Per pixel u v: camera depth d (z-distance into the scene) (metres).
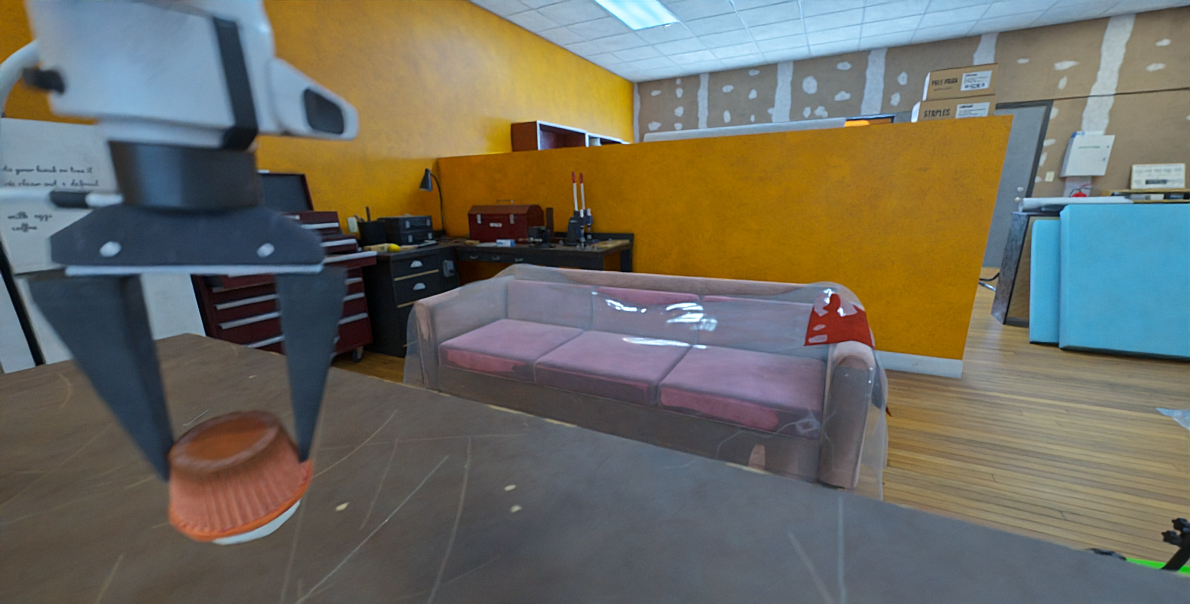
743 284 2.318
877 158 2.785
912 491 1.823
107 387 0.249
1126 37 5.376
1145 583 0.359
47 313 0.229
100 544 0.427
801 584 0.366
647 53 6.422
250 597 0.366
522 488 0.493
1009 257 3.942
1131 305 3.139
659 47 6.164
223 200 0.235
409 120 4.056
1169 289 3.085
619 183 3.592
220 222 0.243
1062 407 2.466
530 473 0.519
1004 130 2.492
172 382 0.806
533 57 5.523
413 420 0.648
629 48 6.188
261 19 0.232
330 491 0.496
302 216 2.992
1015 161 6.109
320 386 0.294
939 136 2.625
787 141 2.985
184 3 0.197
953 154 2.616
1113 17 5.384
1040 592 0.353
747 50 6.394
